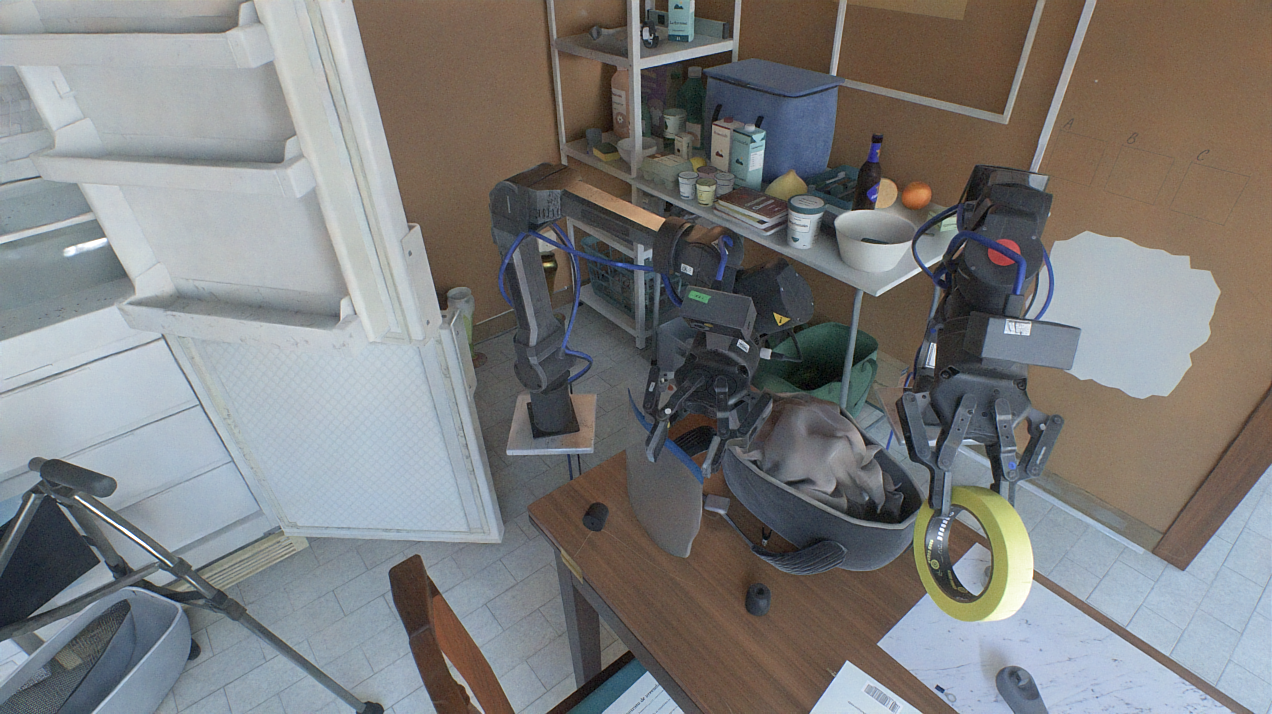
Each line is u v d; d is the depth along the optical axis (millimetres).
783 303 671
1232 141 1296
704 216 1820
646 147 2256
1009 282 508
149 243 1182
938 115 1753
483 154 2276
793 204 1582
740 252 731
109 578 1540
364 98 936
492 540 1697
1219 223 1367
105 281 1356
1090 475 1823
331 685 1378
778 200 1749
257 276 1171
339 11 860
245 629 1640
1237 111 1271
